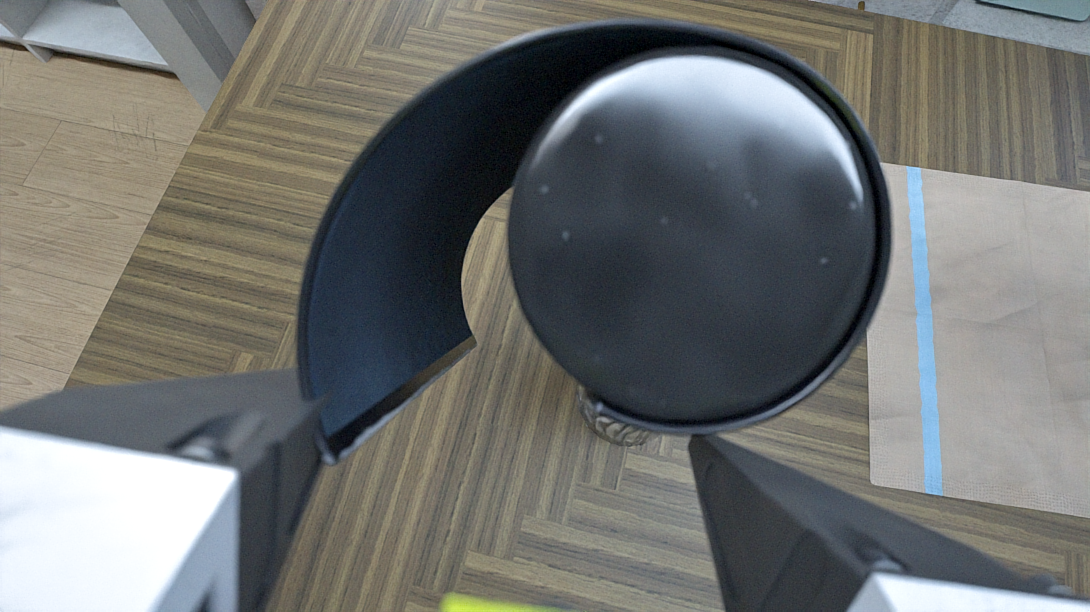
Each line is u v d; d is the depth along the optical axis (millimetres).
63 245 1374
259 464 74
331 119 607
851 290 102
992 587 81
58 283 1340
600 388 102
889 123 602
